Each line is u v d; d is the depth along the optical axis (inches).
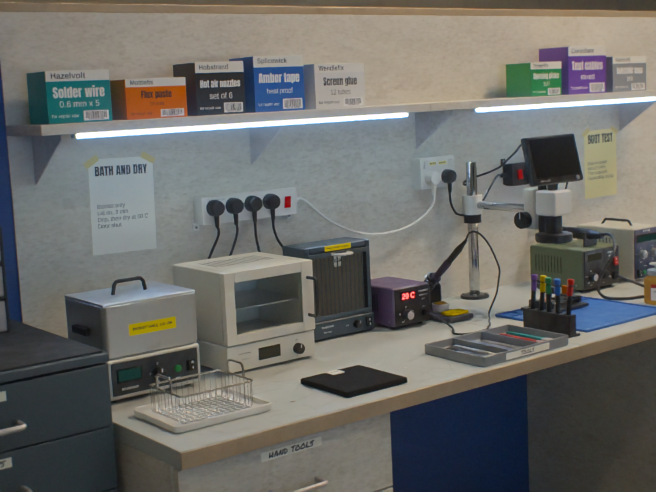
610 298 110.09
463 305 110.91
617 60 121.09
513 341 92.34
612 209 131.30
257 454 73.46
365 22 105.88
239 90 91.79
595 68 118.93
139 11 91.04
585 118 126.94
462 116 114.82
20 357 72.43
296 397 80.03
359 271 100.16
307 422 74.80
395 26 108.23
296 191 102.43
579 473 119.91
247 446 71.89
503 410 122.48
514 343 92.27
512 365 87.03
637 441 113.18
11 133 84.26
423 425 115.07
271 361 89.22
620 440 114.91
